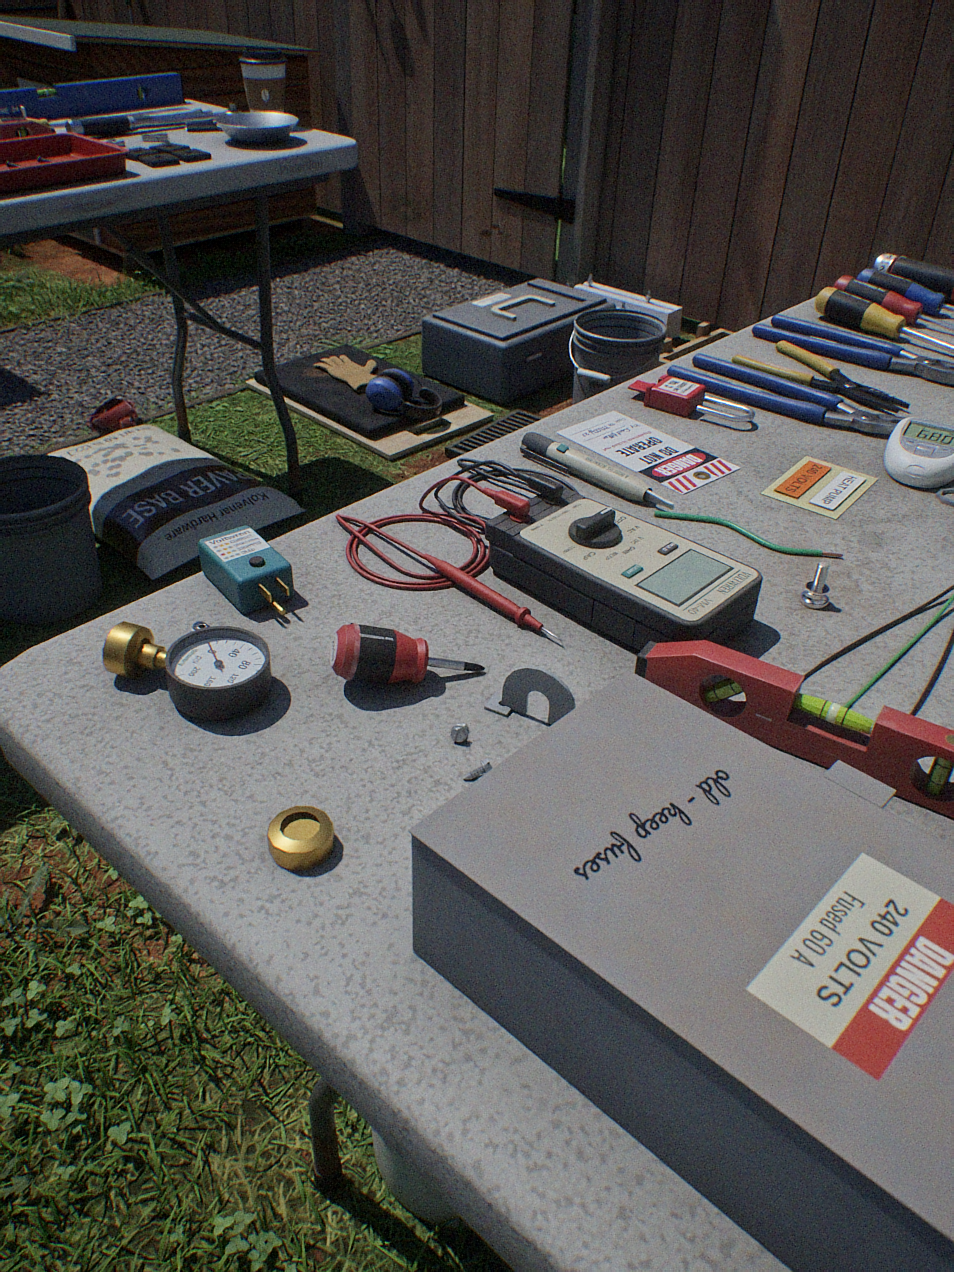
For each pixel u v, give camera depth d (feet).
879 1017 1.180
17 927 4.517
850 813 1.446
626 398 3.253
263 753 1.895
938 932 1.279
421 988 1.501
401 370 8.679
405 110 11.848
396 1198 3.630
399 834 1.743
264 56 6.359
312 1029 1.469
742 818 1.432
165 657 1.963
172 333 10.417
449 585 2.353
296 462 7.378
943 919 1.295
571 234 11.012
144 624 2.210
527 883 1.329
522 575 2.319
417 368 9.793
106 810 1.776
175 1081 3.906
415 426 8.622
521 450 2.895
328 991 1.493
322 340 10.304
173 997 4.180
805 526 2.625
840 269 9.482
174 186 5.563
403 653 1.999
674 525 2.612
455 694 2.047
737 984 1.215
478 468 2.838
